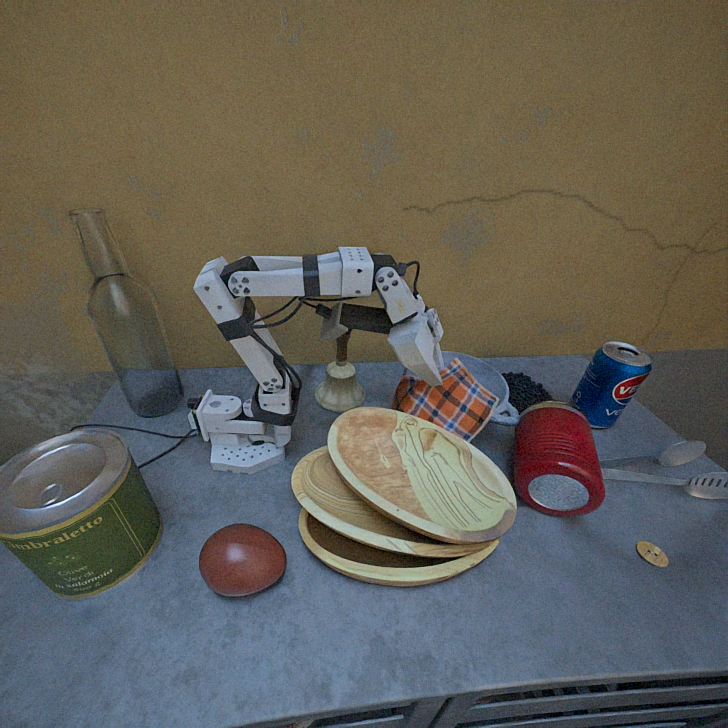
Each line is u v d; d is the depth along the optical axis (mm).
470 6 387
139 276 514
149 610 316
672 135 484
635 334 678
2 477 292
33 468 300
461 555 318
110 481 287
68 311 533
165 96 402
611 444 497
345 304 392
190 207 468
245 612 316
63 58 379
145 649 294
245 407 428
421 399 430
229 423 427
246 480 430
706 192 534
